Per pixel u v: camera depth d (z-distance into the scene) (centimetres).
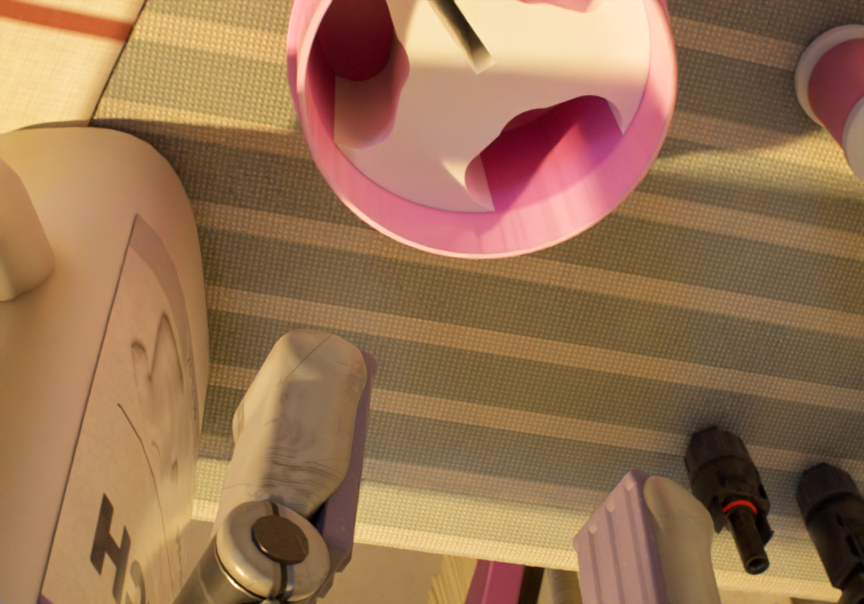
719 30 33.5
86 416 24.0
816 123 34.9
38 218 26.7
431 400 38.6
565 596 109.4
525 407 38.9
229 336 37.2
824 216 36.3
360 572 160.5
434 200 30.1
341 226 35.7
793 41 33.7
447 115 29.1
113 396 25.2
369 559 159.6
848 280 37.4
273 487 14.6
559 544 41.6
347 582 161.2
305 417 15.7
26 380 24.0
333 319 37.1
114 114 33.8
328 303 36.9
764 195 35.9
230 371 37.8
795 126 34.9
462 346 37.8
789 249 36.8
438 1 29.4
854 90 31.1
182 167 34.6
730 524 36.5
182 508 29.7
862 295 37.6
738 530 36.0
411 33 28.1
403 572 160.9
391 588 162.0
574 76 28.8
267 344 37.4
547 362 38.2
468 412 38.9
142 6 32.4
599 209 28.5
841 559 36.7
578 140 31.4
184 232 33.1
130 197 30.9
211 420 38.6
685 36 33.5
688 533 17.5
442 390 38.5
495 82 28.8
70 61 32.9
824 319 38.0
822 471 39.7
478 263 36.5
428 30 28.1
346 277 36.5
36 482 21.9
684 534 17.5
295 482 14.7
